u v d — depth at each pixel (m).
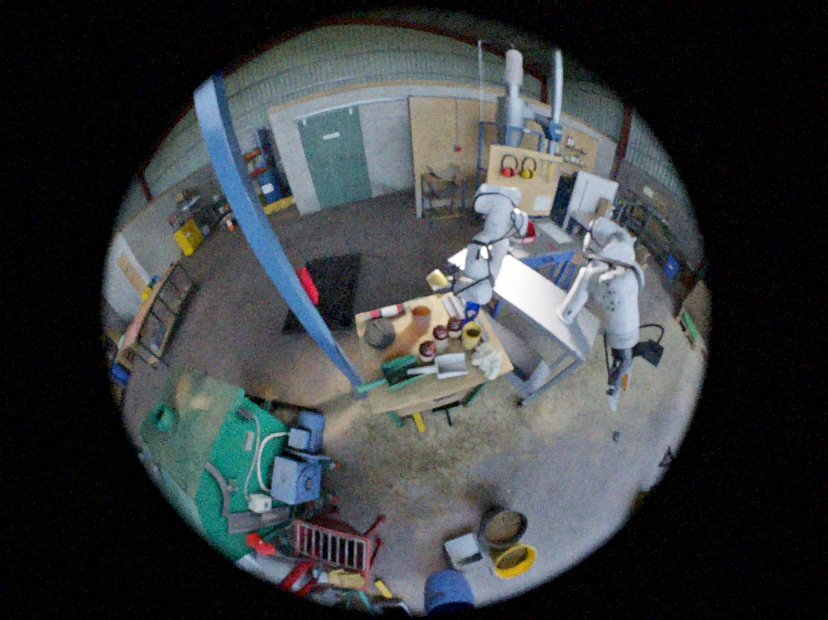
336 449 1.353
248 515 0.417
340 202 4.104
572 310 0.837
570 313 0.856
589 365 1.539
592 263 0.348
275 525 0.539
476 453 1.270
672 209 2.106
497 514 0.791
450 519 0.960
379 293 2.339
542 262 1.441
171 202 3.123
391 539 0.875
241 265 3.150
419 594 0.482
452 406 1.526
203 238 4.787
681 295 1.809
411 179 4.141
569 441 1.162
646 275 2.261
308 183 3.585
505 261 1.219
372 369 0.896
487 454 1.249
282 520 0.600
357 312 2.194
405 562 0.728
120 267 1.681
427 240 2.930
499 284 1.098
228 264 3.290
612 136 3.209
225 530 0.256
